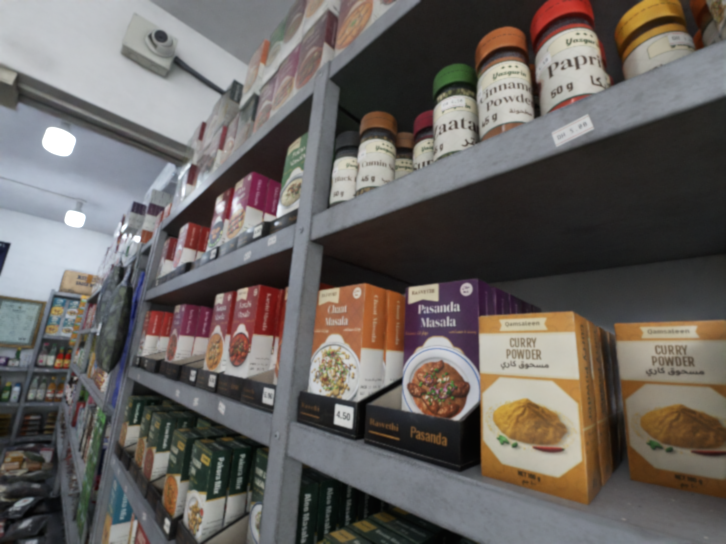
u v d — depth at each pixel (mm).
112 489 875
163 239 1100
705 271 363
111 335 954
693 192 235
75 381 2592
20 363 2994
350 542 320
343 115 528
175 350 748
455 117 292
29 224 3420
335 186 398
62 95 999
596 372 214
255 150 633
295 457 322
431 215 306
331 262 478
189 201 890
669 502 168
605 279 434
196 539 476
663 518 149
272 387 388
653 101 173
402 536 341
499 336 218
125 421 912
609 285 429
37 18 947
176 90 1235
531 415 193
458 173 258
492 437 206
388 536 337
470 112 294
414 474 226
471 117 293
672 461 192
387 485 240
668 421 198
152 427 732
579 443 173
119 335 969
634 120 178
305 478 419
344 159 402
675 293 379
